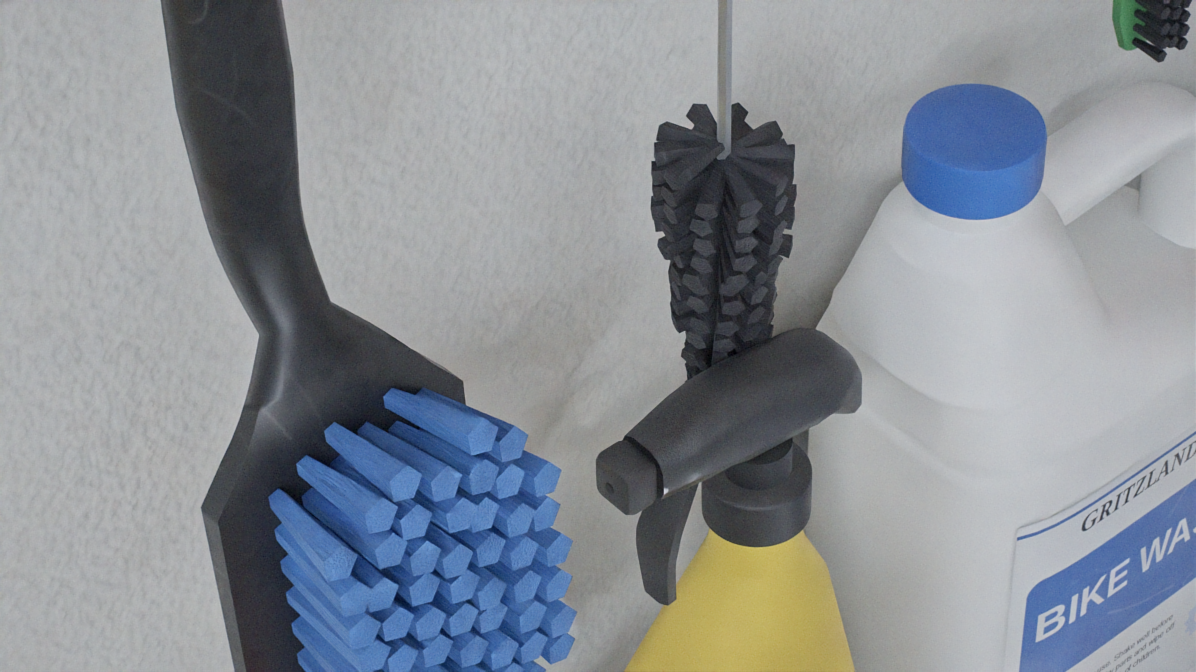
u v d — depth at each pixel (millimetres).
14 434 879
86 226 855
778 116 1046
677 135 913
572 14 946
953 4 1081
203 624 981
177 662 983
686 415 916
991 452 992
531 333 1017
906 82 1087
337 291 940
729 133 903
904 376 994
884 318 993
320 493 787
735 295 929
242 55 736
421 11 900
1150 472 1041
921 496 1021
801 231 1092
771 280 936
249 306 778
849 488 1055
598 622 1136
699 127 917
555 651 829
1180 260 1060
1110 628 1084
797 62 1037
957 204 955
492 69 935
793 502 952
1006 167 946
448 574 783
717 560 975
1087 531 1033
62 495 906
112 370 892
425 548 773
